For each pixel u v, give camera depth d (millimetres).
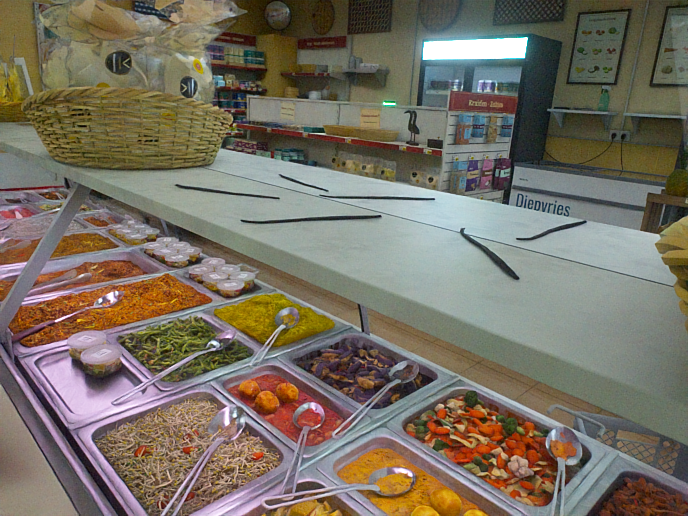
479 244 549
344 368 1222
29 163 3811
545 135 5172
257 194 768
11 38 5579
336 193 814
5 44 5555
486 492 831
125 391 1079
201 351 1188
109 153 902
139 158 923
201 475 832
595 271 489
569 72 4969
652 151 4596
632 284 457
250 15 7476
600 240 610
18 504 652
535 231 636
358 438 949
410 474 895
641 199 4092
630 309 398
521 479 865
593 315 381
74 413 997
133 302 1464
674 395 278
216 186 814
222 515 758
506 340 338
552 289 432
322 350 1311
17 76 1733
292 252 492
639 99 4604
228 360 1206
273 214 645
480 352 354
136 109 878
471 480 875
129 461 860
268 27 7730
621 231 664
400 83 6458
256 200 724
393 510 814
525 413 1054
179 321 1388
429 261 489
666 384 289
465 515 786
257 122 4666
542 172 4630
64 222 1073
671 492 872
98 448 904
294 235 553
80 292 1535
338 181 934
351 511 786
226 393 1063
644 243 608
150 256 1918
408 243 548
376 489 847
